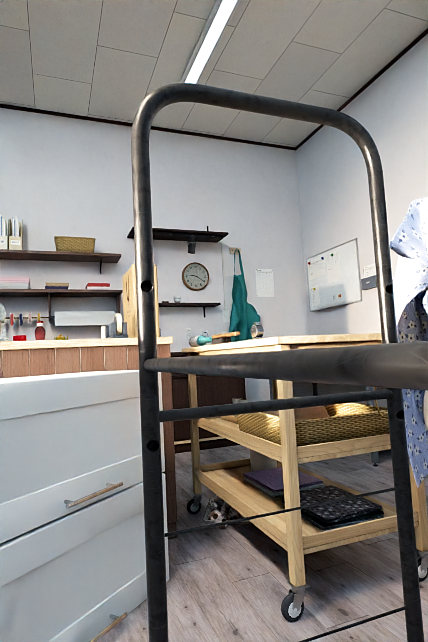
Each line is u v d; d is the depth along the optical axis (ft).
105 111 12.763
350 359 0.626
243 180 14.740
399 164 11.008
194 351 6.707
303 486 5.821
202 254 13.925
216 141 14.514
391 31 10.120
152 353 2.108
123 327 6.196
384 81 11.448
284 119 13.700
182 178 13.935
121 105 12.504
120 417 4.525
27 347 5.573
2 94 11.722
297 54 10.739
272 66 11.140
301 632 3.942
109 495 4.266
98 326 12.527
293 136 14.808
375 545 5.605
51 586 3.615
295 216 15.359
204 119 13.465
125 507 4.444
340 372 0.648
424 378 0.502
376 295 11.878
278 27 9.816
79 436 4.018
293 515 4.170
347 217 12.982
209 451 11.658
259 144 15.067
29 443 3.549
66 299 12.281
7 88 11.480
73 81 11.332
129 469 4.547
